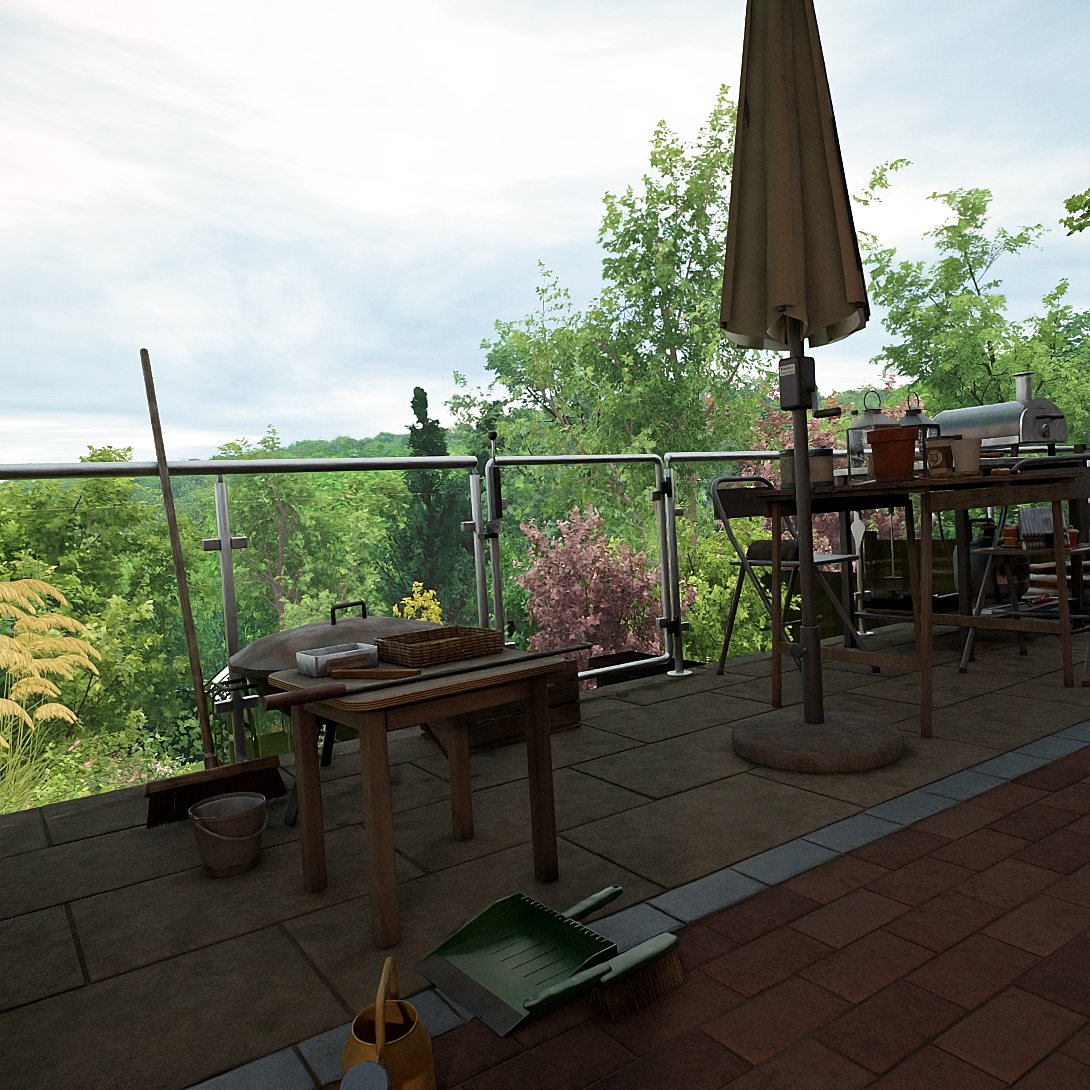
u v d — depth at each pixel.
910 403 19.860
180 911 1.567
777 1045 1.084
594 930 1.405
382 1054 0.953
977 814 1.797
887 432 2.402
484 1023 1.168
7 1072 1.124
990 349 22.838
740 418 14.647
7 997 1.307
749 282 2.216
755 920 1.406
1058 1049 1.049
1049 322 22.812
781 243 2.104
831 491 2.513
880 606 3.776
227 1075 1.089
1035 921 1.349
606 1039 1.117
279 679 1.558
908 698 2.819
